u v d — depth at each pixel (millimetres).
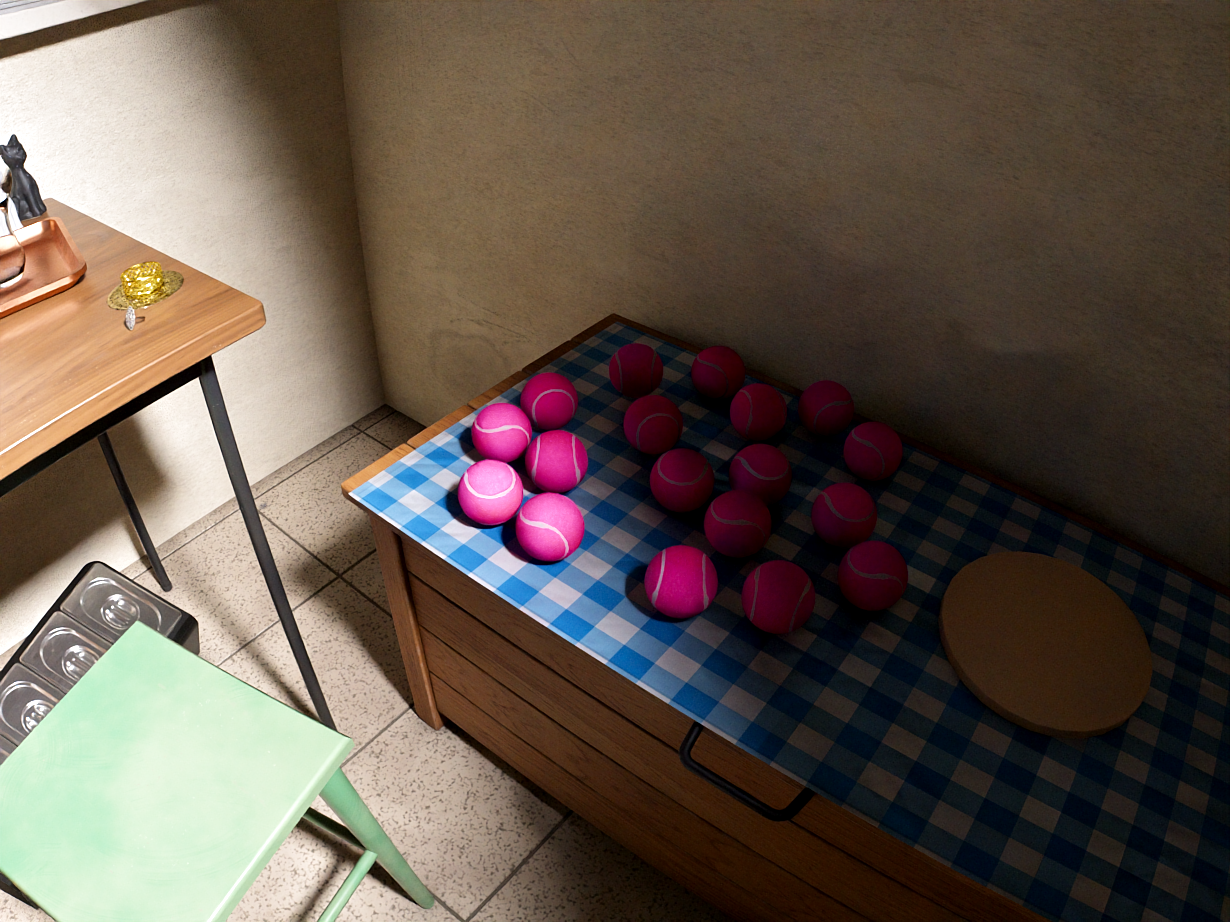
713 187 1032
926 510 893
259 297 1431
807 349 1071
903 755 654
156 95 1089
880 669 724
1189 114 636
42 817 603
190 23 1075
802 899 803
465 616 933
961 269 881
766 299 1072
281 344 1519
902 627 763
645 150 1066
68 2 859
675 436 923
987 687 689
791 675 719
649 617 768
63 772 643
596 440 971
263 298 1439
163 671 747
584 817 1032
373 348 1725
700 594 729
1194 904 524
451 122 1257
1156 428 815
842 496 808
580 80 1067
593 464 937
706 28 916
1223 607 776
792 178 957
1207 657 723
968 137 798
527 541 784
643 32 970
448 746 1171
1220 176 645
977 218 839
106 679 731
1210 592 795
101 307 707
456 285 1457
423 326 1583
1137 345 788
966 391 954
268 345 1494
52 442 574
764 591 719
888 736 669
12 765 639
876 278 956
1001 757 648
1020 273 838
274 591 927
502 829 1072
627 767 879
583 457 870
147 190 1153
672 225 1104
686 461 841
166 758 671
